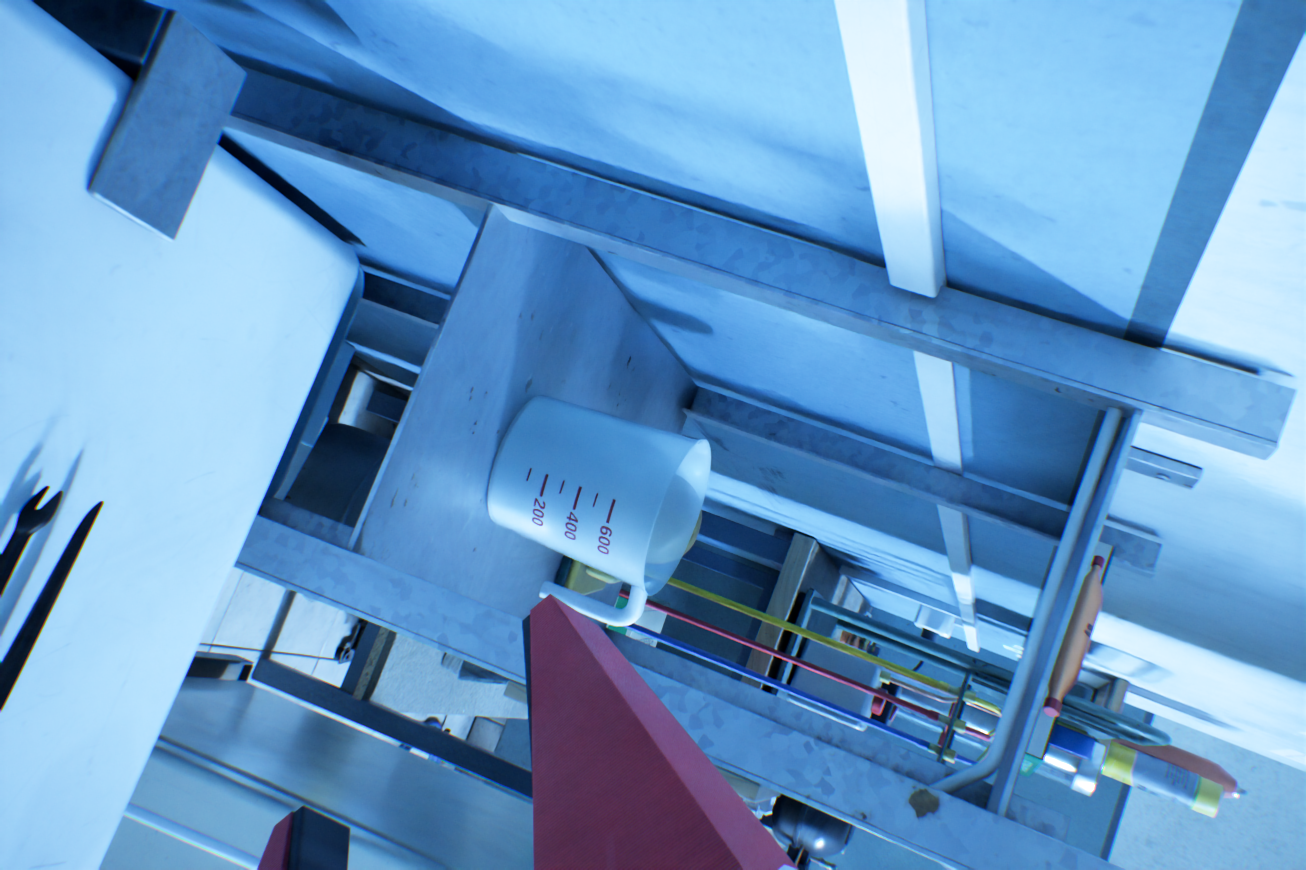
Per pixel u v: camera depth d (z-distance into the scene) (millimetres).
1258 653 1723
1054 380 730
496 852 1665
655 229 791
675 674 1300
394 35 717
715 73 603
